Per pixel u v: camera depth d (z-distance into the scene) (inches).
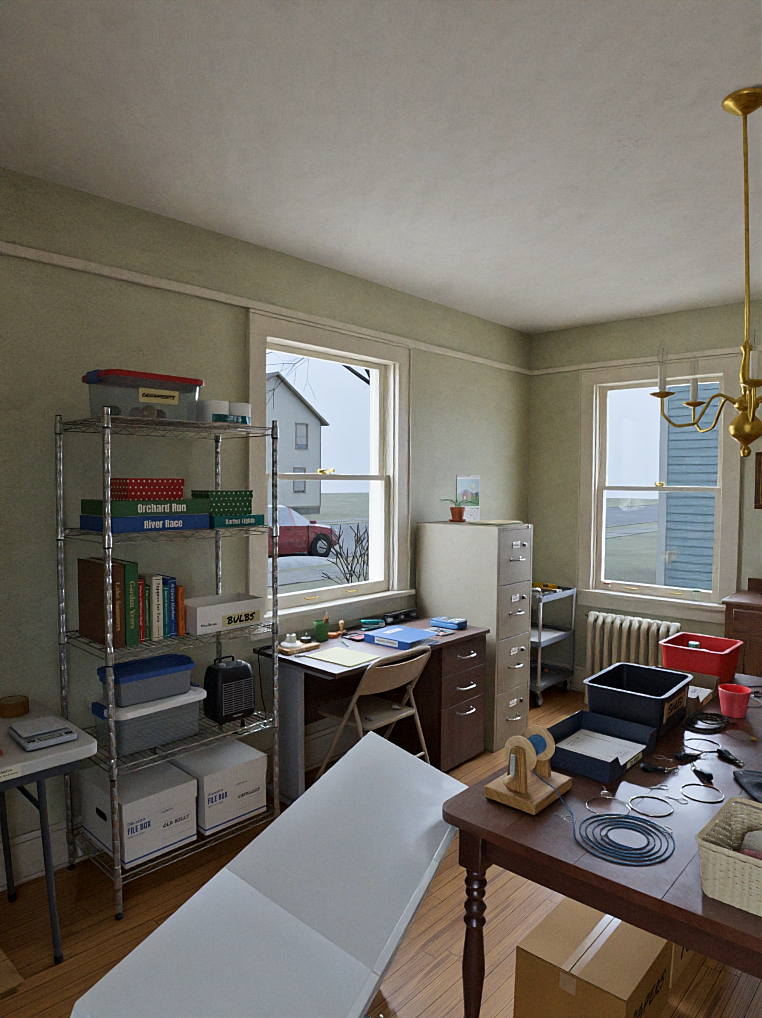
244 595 111.68
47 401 98.41
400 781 68.29
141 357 109.46
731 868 47.23
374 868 54.12
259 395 126.80
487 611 148.45
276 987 40.07
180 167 93.59
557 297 160.69
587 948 70.89
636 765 73.11
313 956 43.40
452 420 174.03
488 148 87.99
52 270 98.04
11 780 73.54
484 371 184.40
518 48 66.43
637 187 98.71
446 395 171.78
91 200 101.90
